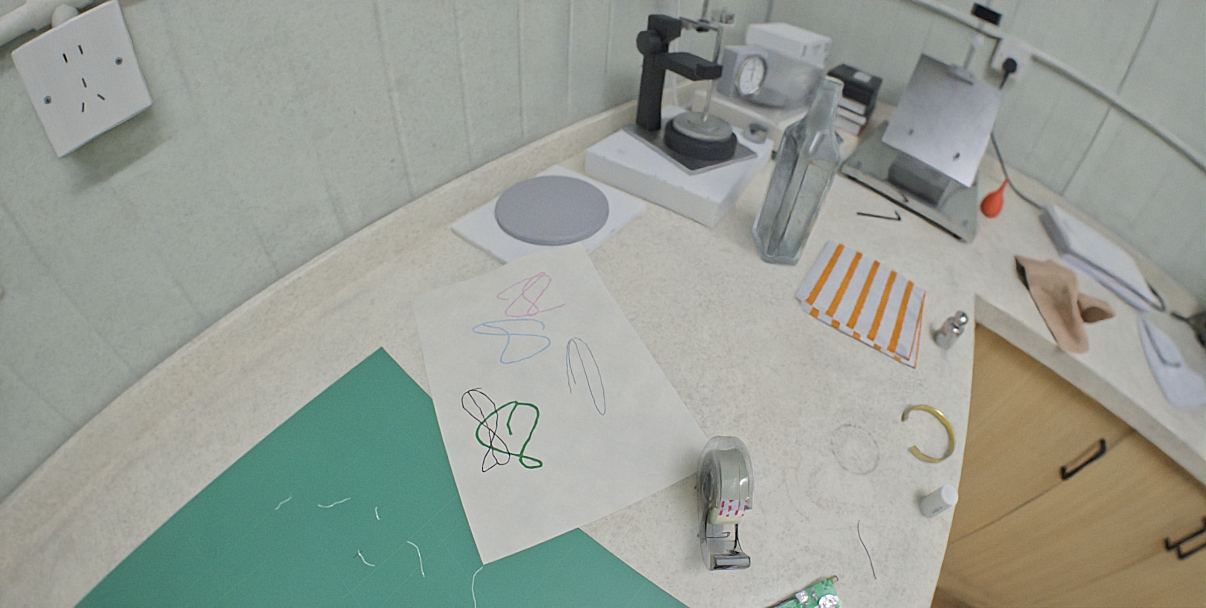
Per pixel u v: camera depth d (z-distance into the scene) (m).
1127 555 0.475
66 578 0.157
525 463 0.334
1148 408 0.381
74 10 0.118
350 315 0.427
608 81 0.694
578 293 0.472
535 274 0.476
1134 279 0.569
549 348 0.420
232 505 0.262
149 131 0.219
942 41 0.824
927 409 0.386
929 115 0.700
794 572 0.280
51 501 0.185
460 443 0.337
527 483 0.320
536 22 0.508
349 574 0.249
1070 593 0.620
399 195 0.480
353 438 0.327
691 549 0.294
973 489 0.728
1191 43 0.361
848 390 0.406
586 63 0.628
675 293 0.488
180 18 0.198
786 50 0.842
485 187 0.572
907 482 0.333
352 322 0.420
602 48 0.637
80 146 0.171
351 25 0.327
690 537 0.301
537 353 0.415
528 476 0.325
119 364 0.255
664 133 0.640
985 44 0.753
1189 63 0.386
